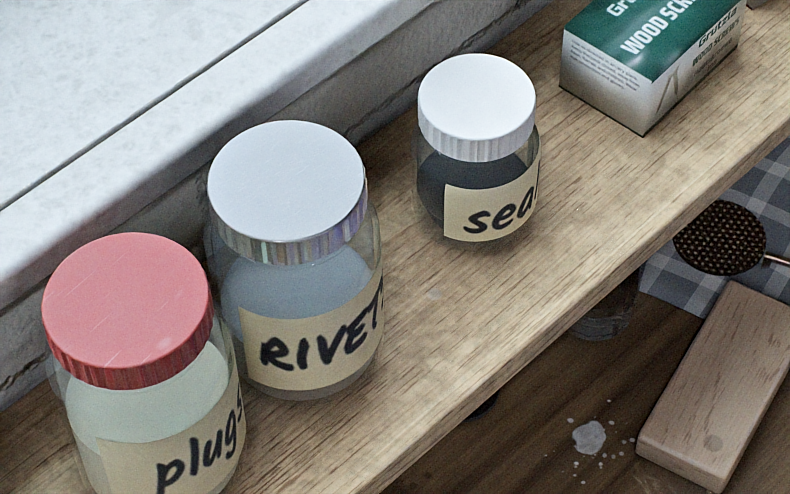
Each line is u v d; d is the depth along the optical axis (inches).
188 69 28.39
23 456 29.13
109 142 27.42
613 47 32.44
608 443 38.36
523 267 31.43
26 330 29.14
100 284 25.50
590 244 31.73
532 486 37.71
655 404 38.97
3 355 29.08
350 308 27.62
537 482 37.77
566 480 37.79
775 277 41.08
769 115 33.65
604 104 33.52
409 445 29.14
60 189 26.82
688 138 33.31
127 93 28.08
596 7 33.12
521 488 37.68
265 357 28.29
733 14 33.55
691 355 38.71
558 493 37.59
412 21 32.49
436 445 38.41
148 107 27.96
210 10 29.26
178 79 28.26
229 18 29.12
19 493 28.68
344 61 29.31
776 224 42.09
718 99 33.94
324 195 26.49
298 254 26.25
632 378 39.43
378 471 28.83
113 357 24.67
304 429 29.35
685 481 37.71
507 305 30.90
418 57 33.45
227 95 28.01
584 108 33.86
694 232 41.81
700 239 41.67
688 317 40.47
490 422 38.76
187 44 28.76
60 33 28.98
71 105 27.94
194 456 26.70
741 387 38.15
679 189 32.51
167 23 29.08
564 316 30.91
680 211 32.22
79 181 26.92
